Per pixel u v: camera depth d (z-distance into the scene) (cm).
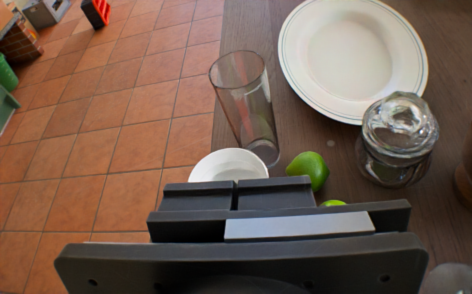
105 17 253.6
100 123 176.3
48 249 133.4
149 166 147.3
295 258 7.3
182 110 164.2
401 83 41.9
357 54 50.0
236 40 61.5
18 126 200.5
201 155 143.2
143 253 8.0
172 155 147.6
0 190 166.5
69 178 156.8
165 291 8.1
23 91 228.0
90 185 149.9
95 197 144.6
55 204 148.7
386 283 7.5
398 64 45.2
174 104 168.9
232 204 10.7
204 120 155.7
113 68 207.7
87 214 139.8
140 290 8.3
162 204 10.6
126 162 152.7
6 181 169.7
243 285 7.4
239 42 60.8
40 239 138.1
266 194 10.5
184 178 137.9
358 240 7.5
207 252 7.8
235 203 11.3
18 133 195.3
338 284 7.6
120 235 128.6
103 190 146.1
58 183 156.8
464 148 28.8
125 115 174.2
